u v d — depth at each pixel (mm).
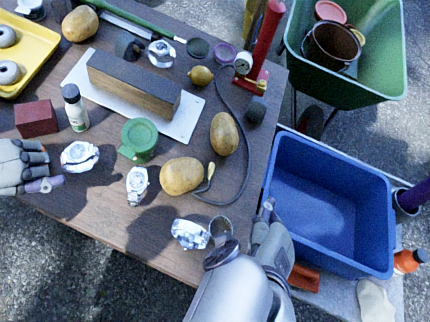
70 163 597
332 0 1768
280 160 1084
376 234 934
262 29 728
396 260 934
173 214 642
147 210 636
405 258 909
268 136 785
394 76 1382
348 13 1779
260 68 817
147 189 658
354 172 1005
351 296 955
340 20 1600
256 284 261
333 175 1047
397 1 1642
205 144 739
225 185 696
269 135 787
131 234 607
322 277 967
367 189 1036
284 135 991
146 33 876
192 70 792
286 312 285
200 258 609
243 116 801
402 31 1498
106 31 857
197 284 586
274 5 677
